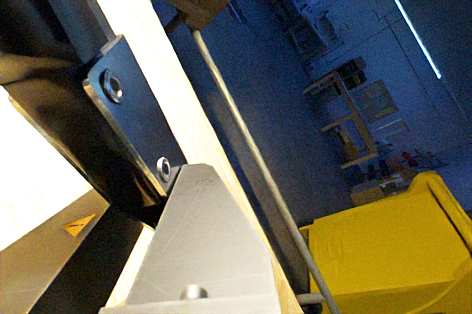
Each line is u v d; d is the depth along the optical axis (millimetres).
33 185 271
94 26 62
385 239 1792
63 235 78
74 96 60
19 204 254
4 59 54
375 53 7758
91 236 78
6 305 57
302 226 2455
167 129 105
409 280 1480
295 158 3409
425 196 1849
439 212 1694
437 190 1695
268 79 4067
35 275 64
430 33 7046
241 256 60
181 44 2202
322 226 2243
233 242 64
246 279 54
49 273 64
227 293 51
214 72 1131
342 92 5695
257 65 3899
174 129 501
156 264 61
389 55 7596
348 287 1678
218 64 2674
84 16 59
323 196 3700
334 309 1059
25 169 271
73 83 58
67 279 67
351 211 2162
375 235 1866
